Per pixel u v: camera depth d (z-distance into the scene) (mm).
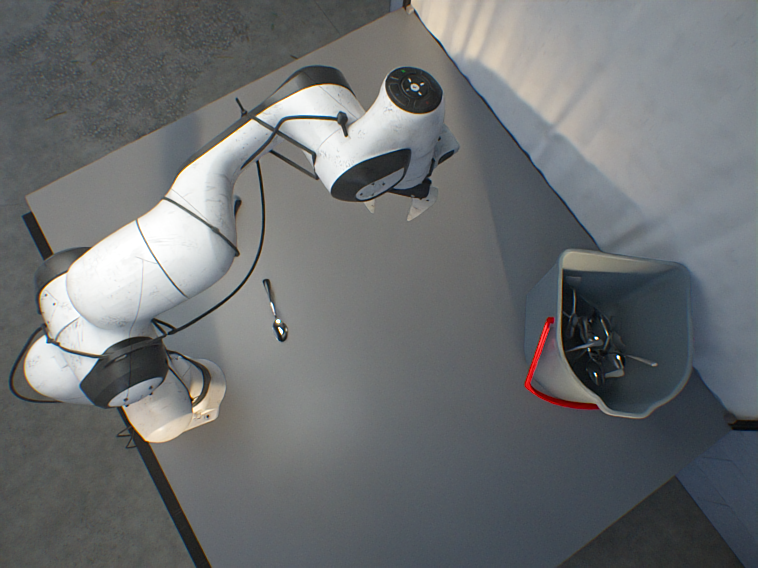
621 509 1211
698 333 1226
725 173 933
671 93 944
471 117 1485
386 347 1296
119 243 531
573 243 1389
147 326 605
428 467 1221
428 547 1174
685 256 1136
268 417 1240
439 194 1415
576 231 1399
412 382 1274
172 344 1280
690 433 1263
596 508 1209
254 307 1312
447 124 1476
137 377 588
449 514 1195
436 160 703
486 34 1333
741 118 852
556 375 1128
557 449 1243
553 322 1075
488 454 1234
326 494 1198
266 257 1349
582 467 1233
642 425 1265
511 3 1184
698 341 1247
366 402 1257
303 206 1392
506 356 1300
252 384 1260
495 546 1180
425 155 651
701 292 1147
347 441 1231
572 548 1184
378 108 564
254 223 1374
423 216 1396
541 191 1428
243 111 598
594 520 1202
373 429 1241
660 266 1113
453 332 1312
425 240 1377
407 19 1571
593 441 1251
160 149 1424
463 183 1427
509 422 1256
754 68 793
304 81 594
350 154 574
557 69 1174
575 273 1204
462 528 1188
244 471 1205
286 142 1443
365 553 1167
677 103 945
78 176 1394
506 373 1288
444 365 1288
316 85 594
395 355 1291
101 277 522
